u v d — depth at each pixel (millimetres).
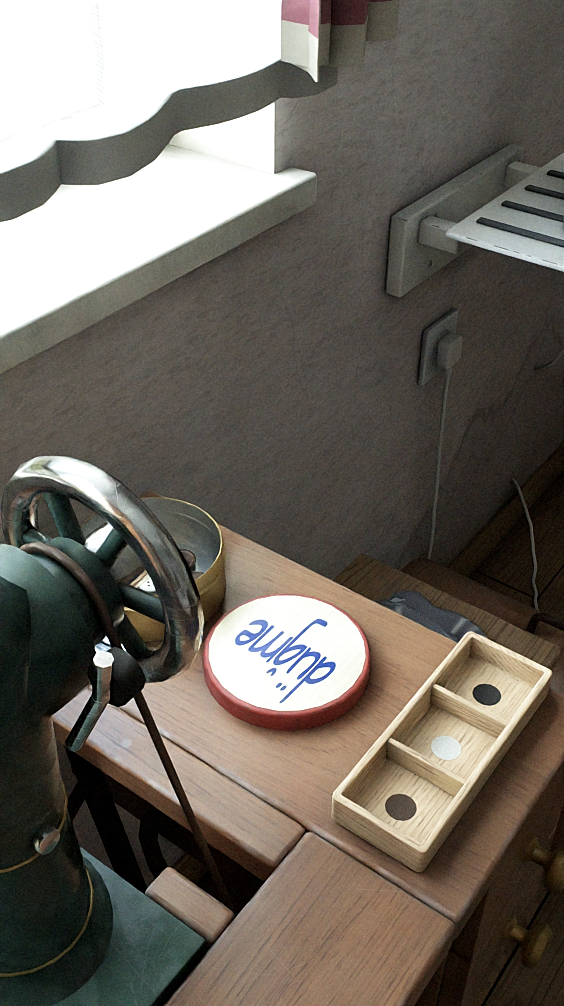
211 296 962
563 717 709
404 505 1557
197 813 647
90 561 501
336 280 1139
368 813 619
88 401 877
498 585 1927
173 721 703
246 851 629
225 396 1046
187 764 675
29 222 878
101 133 684
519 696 717
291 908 597
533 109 1394
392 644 761
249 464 1136
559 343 1875
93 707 462
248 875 763
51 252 833
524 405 1846
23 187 636
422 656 752
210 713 708
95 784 861
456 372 1525
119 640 505
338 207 1085
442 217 1241
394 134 1122
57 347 822
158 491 1012
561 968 1352
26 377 806
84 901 564
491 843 631
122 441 936
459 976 723
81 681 486
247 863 636
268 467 1173
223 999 555
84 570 496
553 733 698
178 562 483
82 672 482
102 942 571
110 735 693
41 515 883
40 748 477
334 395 1238
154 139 722
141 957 569
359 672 719
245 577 816
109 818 880
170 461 1010
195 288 938
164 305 911
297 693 703
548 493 2145
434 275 1338
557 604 1887
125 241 851
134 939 577
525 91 1352
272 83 816
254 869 634
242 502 1155
